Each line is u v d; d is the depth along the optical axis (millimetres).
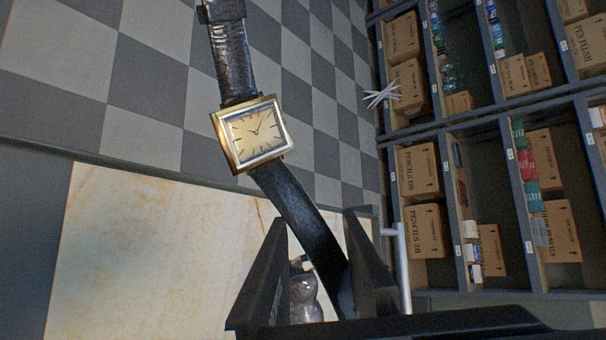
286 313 108
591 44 2128
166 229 343
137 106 1275
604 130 2133
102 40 1217
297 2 2340
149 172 338
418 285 2644
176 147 1373
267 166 134
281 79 2023
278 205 127
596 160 1944
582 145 2345
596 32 2126
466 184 2765
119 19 1284
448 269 2753
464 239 2389
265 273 78
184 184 370
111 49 1237
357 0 3216
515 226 2520
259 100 132
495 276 2534
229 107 125
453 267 2732
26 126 989
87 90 1144
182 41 1499
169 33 1452
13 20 1013
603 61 2068
